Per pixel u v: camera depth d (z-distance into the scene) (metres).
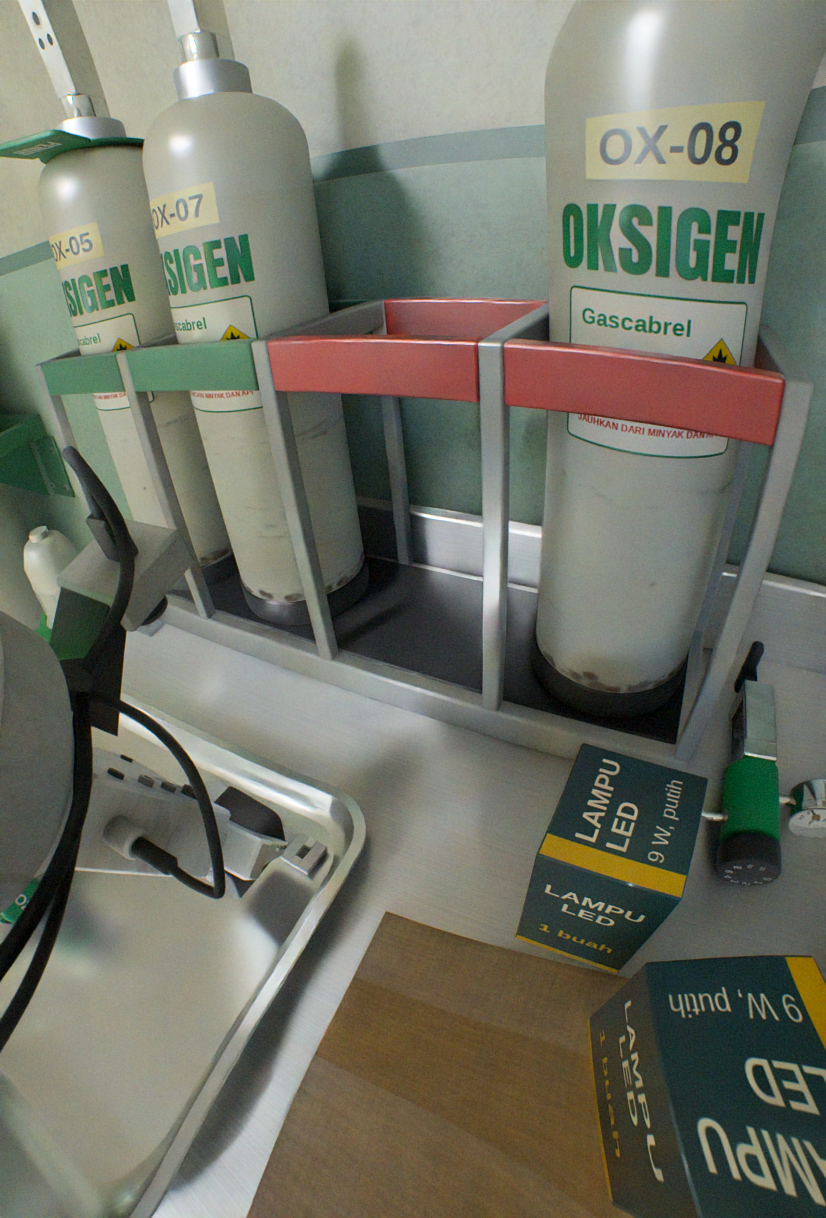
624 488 0.256
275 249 0.297
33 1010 0.235
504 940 0.264
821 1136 0.114
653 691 0.331
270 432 0.317
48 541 0.721
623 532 0.270
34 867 0.106
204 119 0.243
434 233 0.369
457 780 0.359
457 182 0.338
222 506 0.413
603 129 0.171
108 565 0.168
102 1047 0.221
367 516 0.526
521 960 0.250
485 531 0.288
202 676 0.460
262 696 0.437
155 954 0.261
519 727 0.364
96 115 0.308
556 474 0.291
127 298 0.353
